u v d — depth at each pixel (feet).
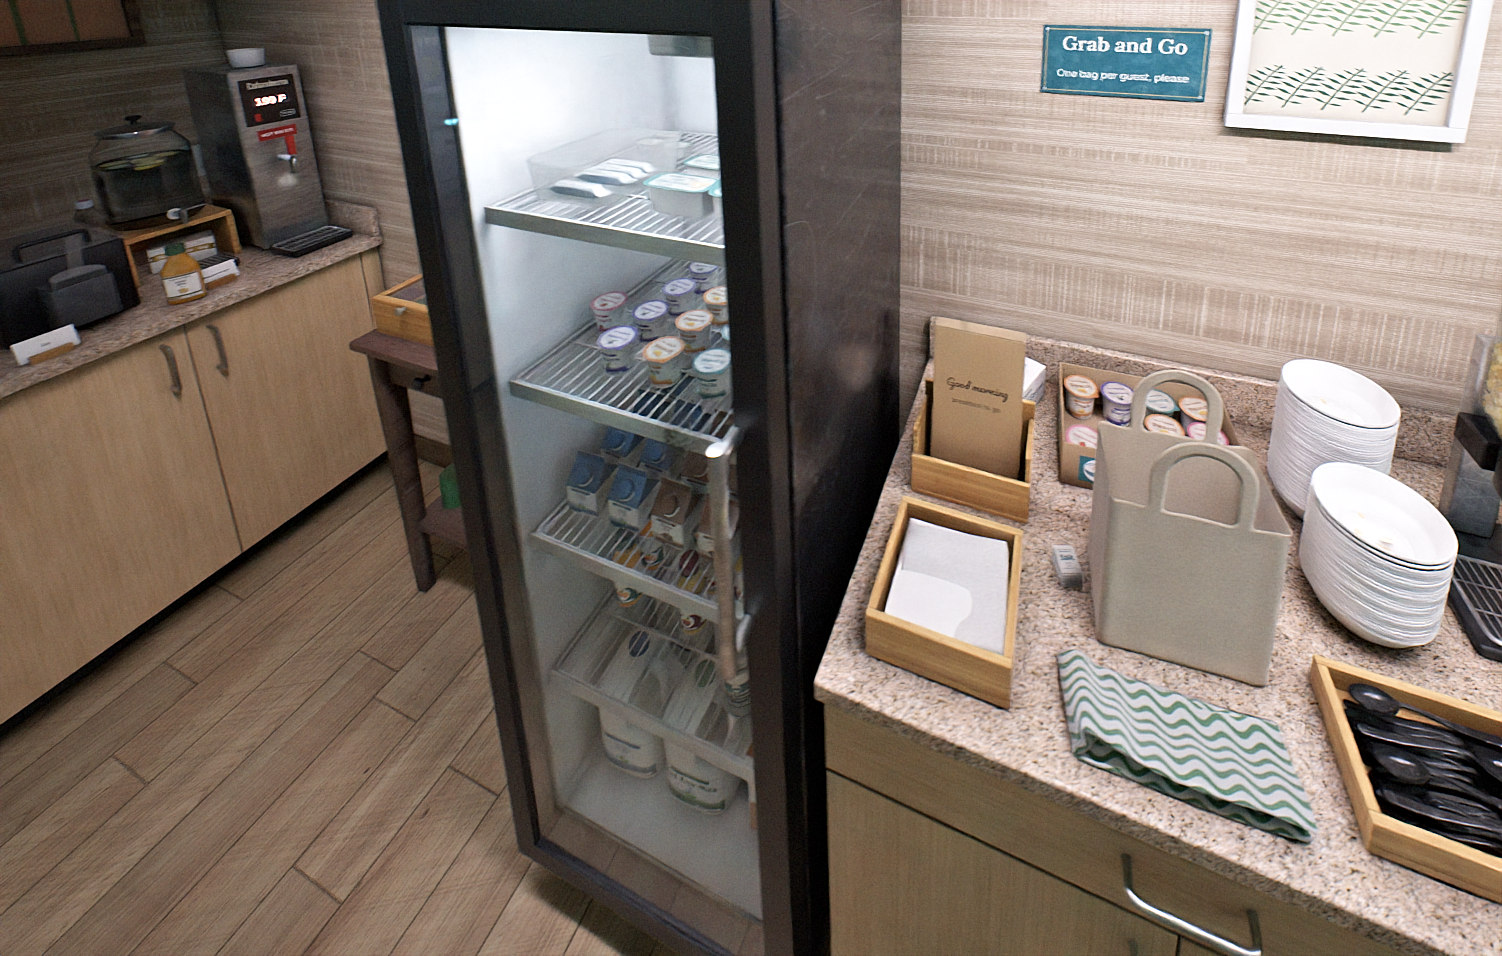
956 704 2.420
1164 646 2.547
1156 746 2.229
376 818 4.171
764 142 2.217
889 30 3.706
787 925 2.981
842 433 3.289
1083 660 2.500
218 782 4.361
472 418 3.084
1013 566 2.748
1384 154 3.399
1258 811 2.089
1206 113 3.664
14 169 5.657
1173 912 2.233
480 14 2.497
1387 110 3.329
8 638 4.452
